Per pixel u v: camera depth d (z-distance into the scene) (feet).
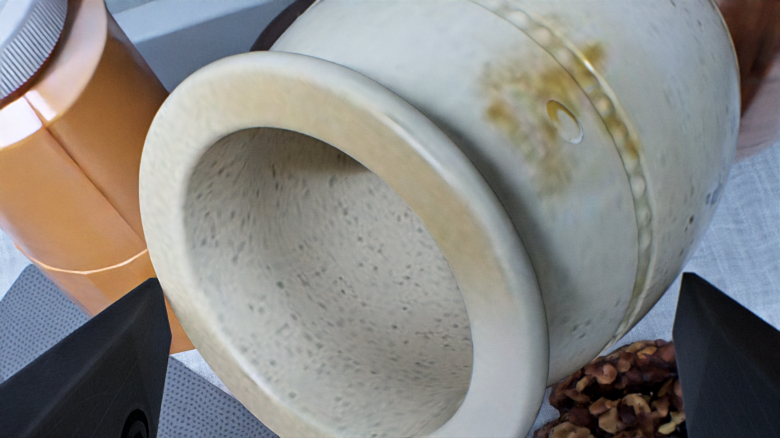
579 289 0.324
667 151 0.332
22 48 0.560
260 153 0.415
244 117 0.316
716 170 0.367
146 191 0.378
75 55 0.604
